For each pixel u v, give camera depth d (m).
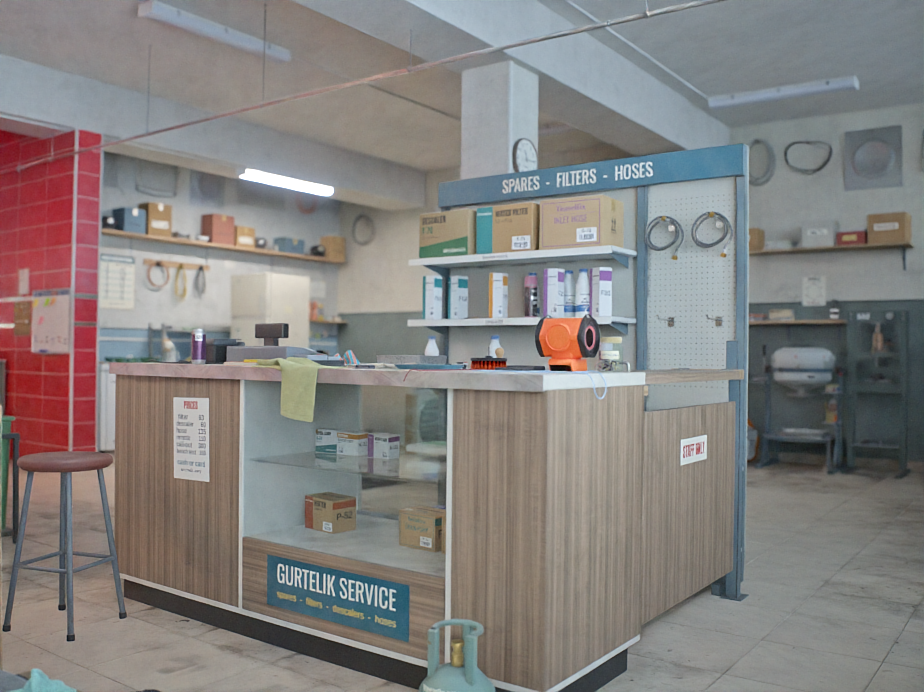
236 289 9.566
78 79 7.085
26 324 7.486
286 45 6.409
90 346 7.203
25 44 6.342
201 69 6.961
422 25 4.823
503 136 5.411
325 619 2.727
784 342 8.259
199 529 3.107
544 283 4.146
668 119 7.300
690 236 3.987
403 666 2.575
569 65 5.892
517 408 2.317
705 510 3.259
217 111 8.201
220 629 3.071
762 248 8.300
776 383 8.298
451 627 2.435
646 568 2.820
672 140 7.370
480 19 5.022
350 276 11.620
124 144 7.657
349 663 2.705
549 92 6.048
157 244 9.446
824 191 8.054
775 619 3.248
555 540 2.298
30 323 7.469
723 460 3.419
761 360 8.387
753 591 3.644
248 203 10.485
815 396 7.629
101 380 8.177
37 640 2.891
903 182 7.645
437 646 2.202
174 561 3.194
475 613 2.387
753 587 3.708
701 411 3.216
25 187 7.572
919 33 5.913
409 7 4.568
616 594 2.603
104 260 8.917
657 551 2.892
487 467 2.371
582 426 2.418
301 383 2.745
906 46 6.175
